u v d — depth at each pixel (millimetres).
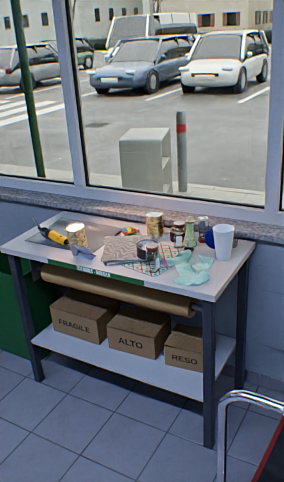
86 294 2525
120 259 1987
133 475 1999
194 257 1997
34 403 2432
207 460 2046
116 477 1995
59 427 2272
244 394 1055
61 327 2464
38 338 2454
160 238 2193
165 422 2263
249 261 2178
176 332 2232
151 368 2186
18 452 2145
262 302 2234
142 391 2468
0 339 2813
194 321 2492
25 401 2449
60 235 2183
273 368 2360
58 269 2246
